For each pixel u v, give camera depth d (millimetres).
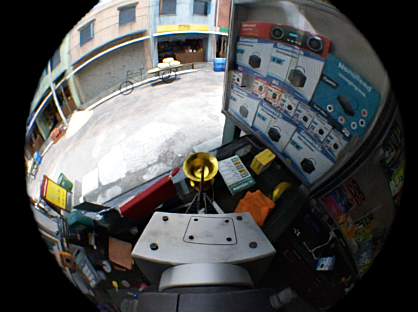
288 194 415
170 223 91
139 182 1640
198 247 67
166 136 2305
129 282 155
